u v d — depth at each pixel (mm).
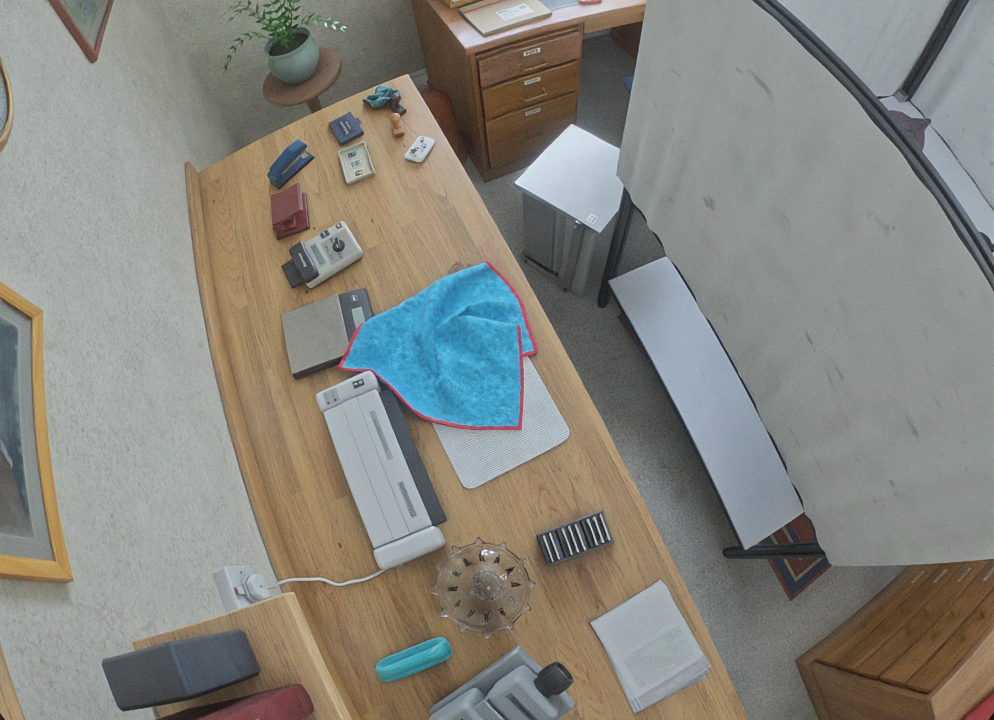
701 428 1539
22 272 487
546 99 1865
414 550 904
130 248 839
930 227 454
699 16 678
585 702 841
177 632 431
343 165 1295
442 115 1849
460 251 1184
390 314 1117
